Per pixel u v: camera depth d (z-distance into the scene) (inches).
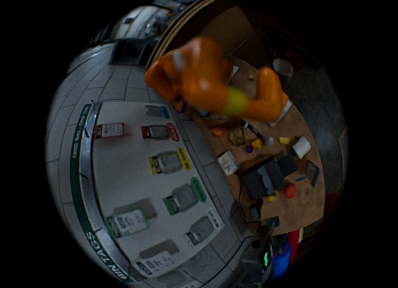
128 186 10.90
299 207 9.04
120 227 6.02
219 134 21.30
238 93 5.30
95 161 8.72
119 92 18.23
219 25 10.22
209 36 14.78
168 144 19.67
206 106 5.96
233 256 11.30
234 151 21.67
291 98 26.55
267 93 6.27
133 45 29.86
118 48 18.02
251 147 17.50
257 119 7.02
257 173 13.62
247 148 17.75
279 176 11.47
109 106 14.05
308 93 16.79
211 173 23.67
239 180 21.32
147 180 13.31
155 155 16.53
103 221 4.87
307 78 12.96
